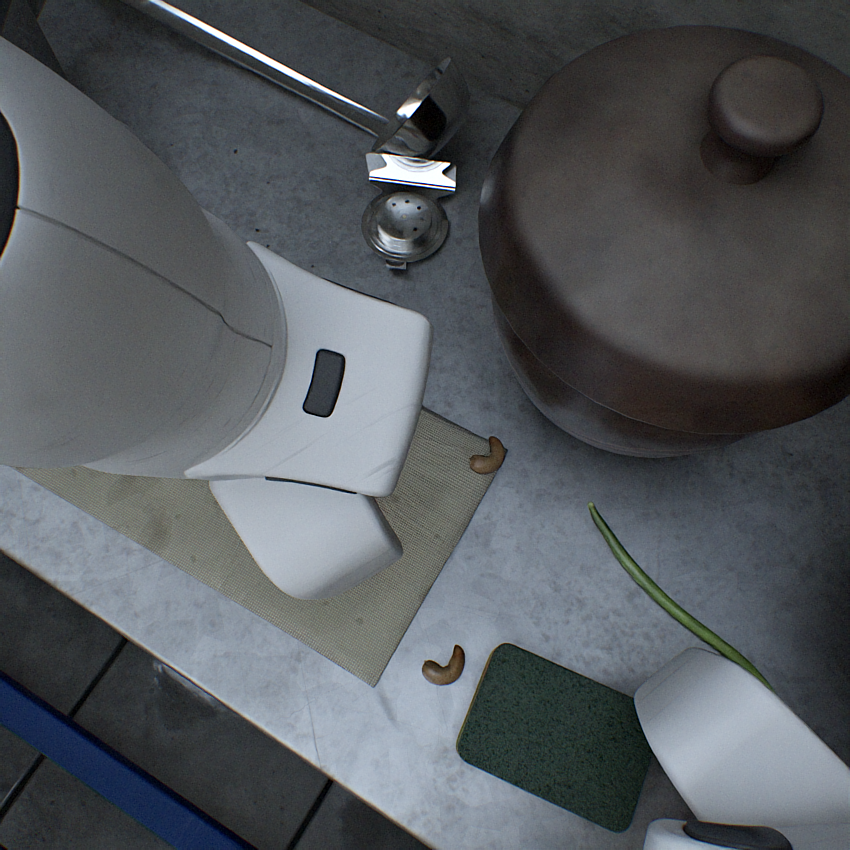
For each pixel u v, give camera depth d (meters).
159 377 0.179
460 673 0.444
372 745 0.437
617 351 0.321
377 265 0.543
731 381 0.315
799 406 0.333
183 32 0.590
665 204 0.319
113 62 0.604
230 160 0.573
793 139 0.290
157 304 0.166
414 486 0.485
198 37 0.591
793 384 0.318
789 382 0.317
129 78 0.599
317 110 0.589
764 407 0.328
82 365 0.152
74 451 0.180
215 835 0.755
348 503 0.307
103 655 1.010
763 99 0.291
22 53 0.144
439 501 0.482
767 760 0.291
